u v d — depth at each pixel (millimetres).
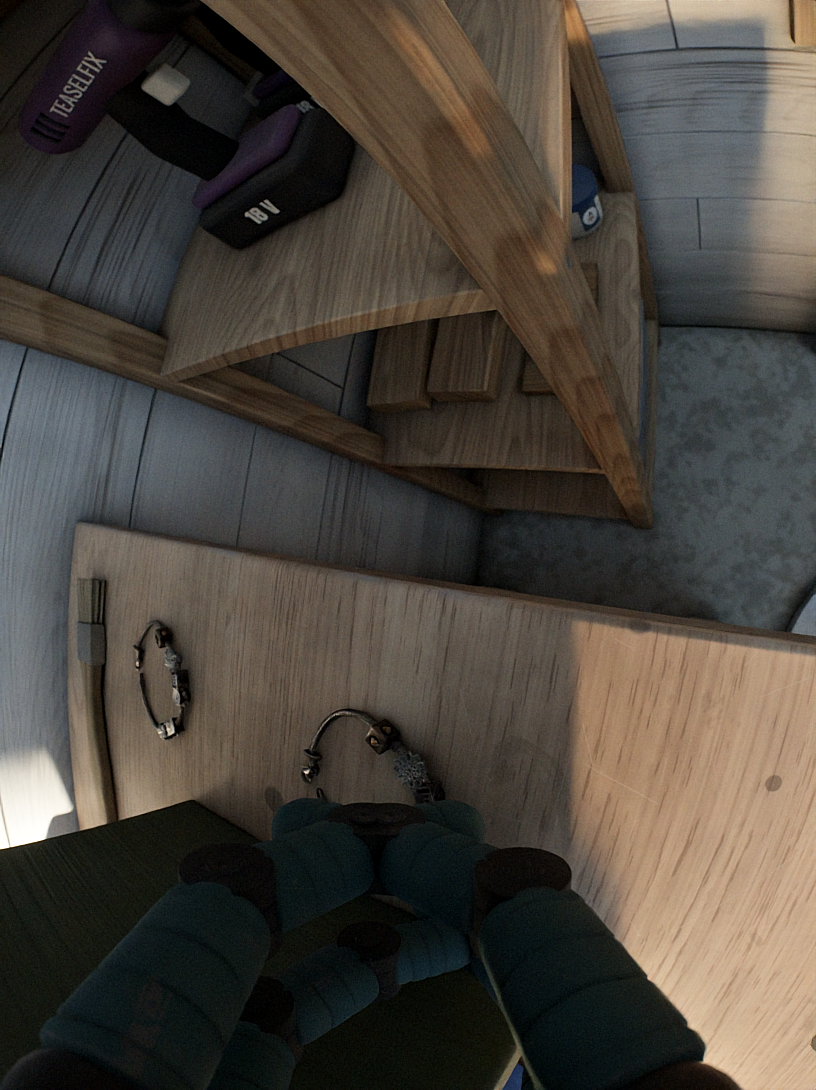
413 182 129
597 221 506
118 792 278
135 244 332
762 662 103
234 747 203
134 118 166
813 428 750
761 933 89
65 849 140
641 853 113
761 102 296
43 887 111
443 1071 73
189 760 224
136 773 260
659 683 117
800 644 99
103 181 279
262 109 265
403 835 83
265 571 197
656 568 916
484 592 155
